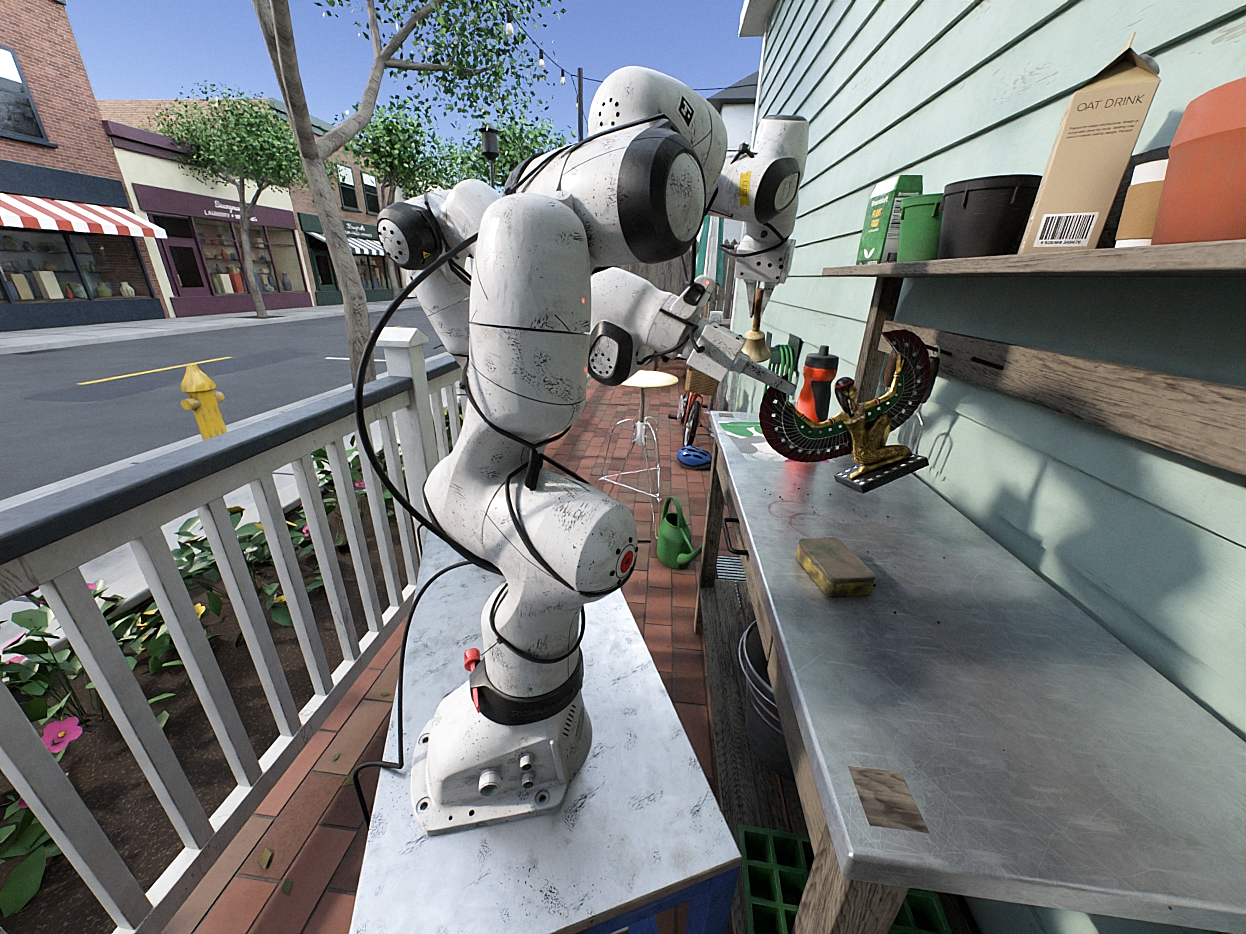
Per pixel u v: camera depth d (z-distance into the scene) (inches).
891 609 22.15
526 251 13.44
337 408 44.85
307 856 38.93
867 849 12.74
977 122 36.34
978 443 34.46
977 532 29.27
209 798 43.16
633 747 22.27
